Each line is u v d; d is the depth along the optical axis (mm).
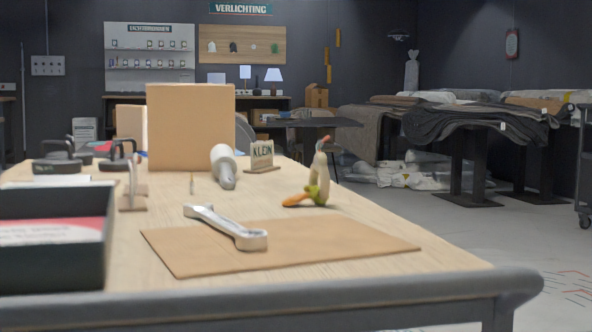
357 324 573
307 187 968
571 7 5593
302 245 711
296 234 764
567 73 5677
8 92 7800
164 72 8192
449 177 6053
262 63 8468
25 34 7756
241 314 546
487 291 522
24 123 7804
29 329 506
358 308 576
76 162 1292
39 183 1148
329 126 4799
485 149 5254
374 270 628
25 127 7902
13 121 7780
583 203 5432
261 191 1104
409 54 8911
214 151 1270
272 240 733
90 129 7755
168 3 8104
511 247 3888
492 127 4702
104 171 1334
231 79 8423
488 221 4661
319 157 967
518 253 3745
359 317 572
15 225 790
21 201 834
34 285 538
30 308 439
